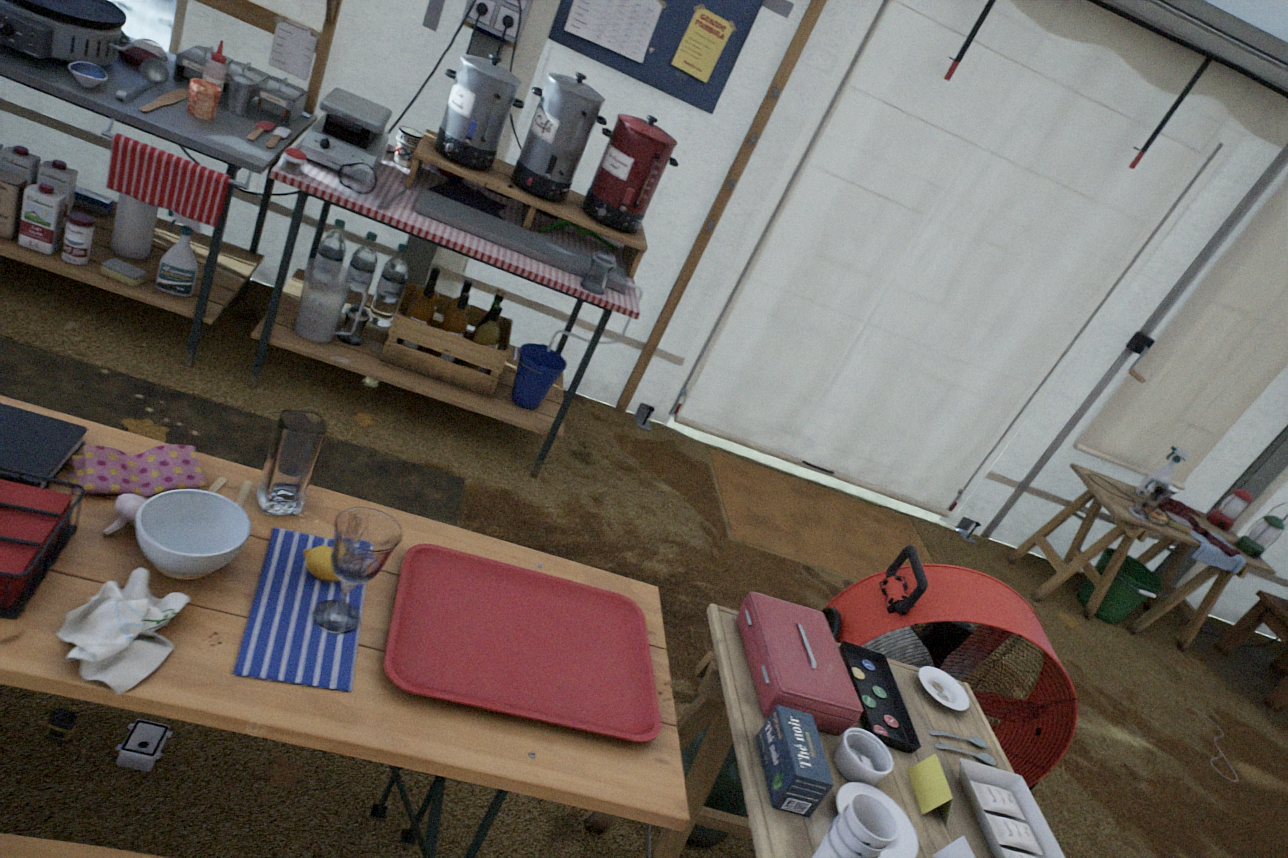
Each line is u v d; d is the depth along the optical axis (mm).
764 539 3661
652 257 3757
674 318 3897
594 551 3108
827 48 3397
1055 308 3991
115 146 2580
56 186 2974
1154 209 3793
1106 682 3862
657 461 3832
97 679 1124
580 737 1354
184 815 1832
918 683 1864
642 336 3934
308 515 1509
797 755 1416
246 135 2824
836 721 1592
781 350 4001
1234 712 4125
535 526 3087
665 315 3856
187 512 1352
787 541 3726
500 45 3078
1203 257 3899
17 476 1298
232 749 1985
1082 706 3617
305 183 2708
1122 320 4039
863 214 3719
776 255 3777
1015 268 3881
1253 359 4164
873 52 3411
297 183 2706
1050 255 3861
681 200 3647
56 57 2632
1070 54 3471
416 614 1418
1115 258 3890
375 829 1966
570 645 1502
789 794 1402
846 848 1269
